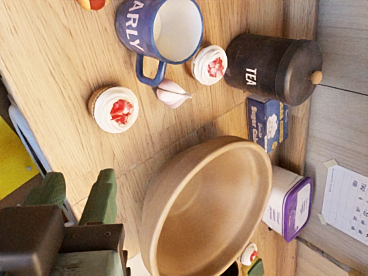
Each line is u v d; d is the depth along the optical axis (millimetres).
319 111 682
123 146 477
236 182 608
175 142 550
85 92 405
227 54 543
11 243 136
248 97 638
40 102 372
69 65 379
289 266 1044
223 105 600
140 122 482
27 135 743
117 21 388
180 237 587
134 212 543
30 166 1290
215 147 437
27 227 145
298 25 604
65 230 168
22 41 337
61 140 407
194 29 387
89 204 209
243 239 597
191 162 420
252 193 603
